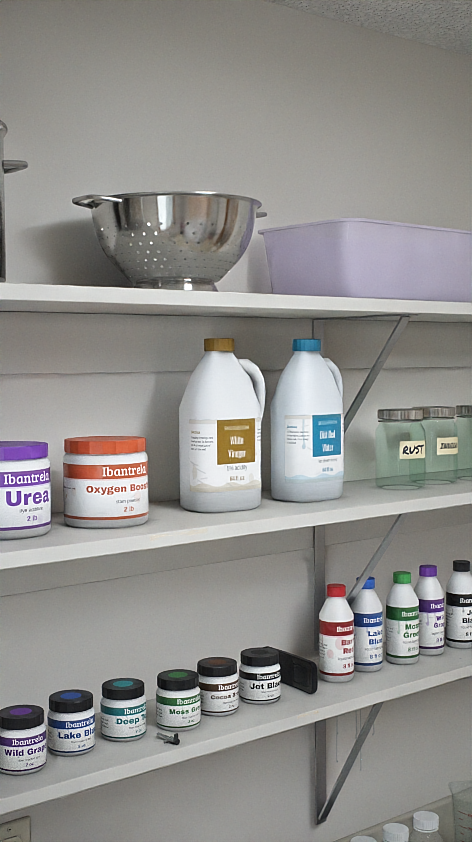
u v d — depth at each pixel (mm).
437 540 2074
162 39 1637
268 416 1795
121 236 1418
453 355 2056
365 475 1944
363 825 1970
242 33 1734
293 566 1841
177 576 1687
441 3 1782
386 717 2000
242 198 1423
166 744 1463
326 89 1854
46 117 1518
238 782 1779
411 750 2046
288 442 1625
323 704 1627
